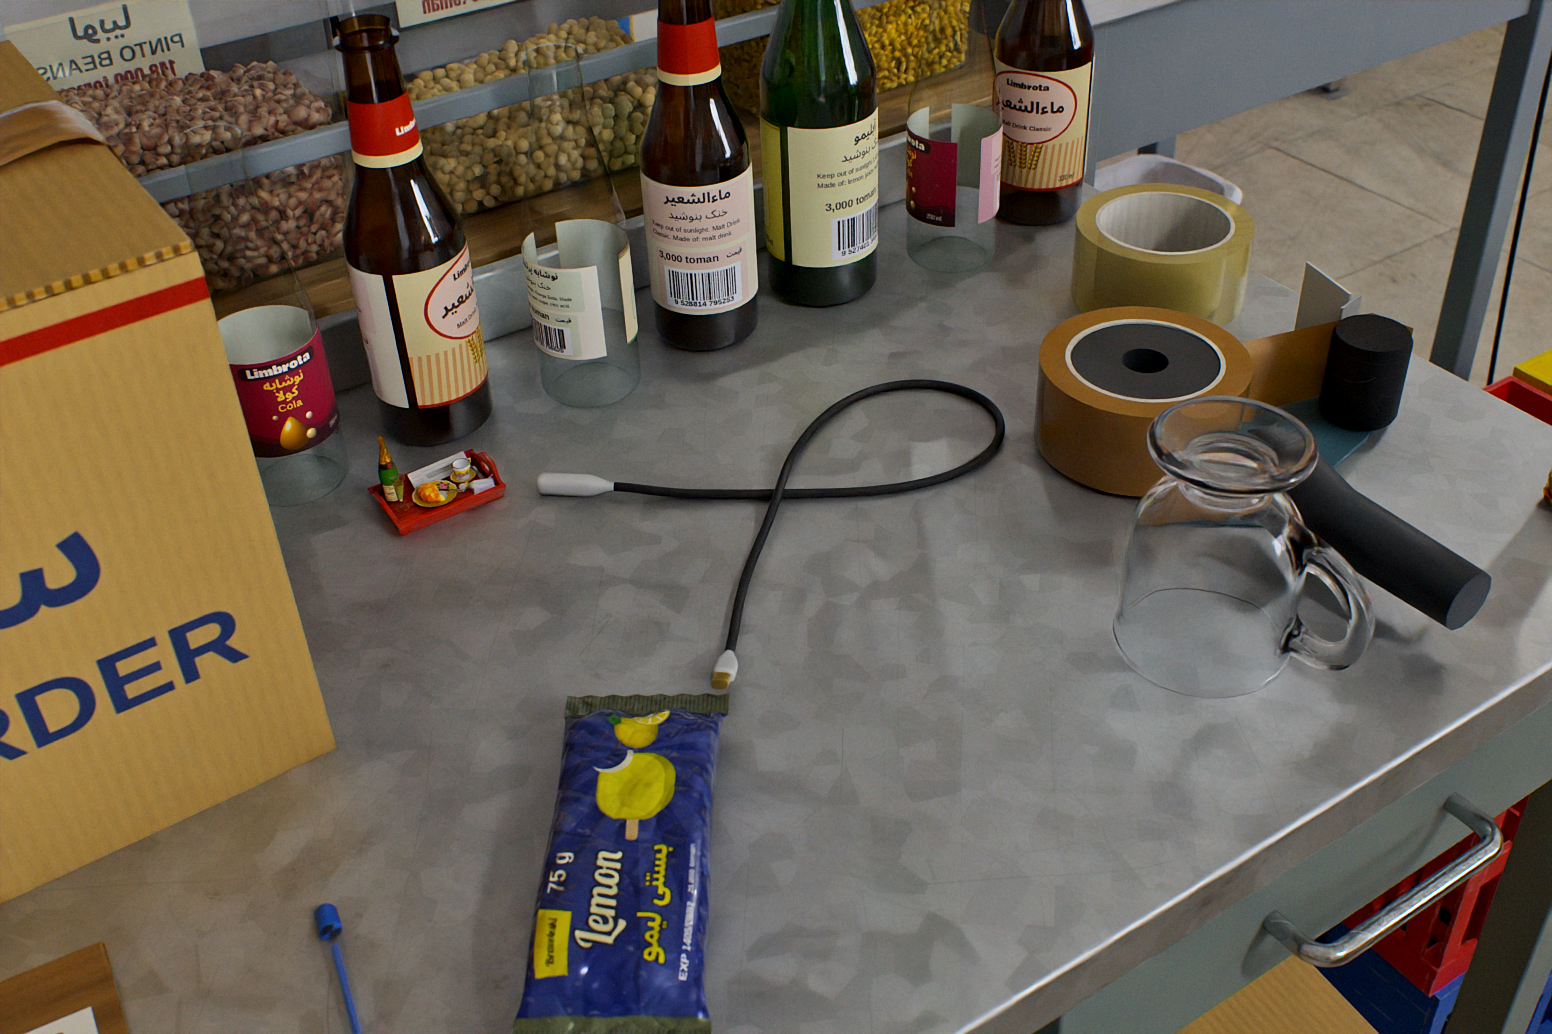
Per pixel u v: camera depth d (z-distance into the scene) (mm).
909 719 699
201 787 665
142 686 624
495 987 595
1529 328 2412
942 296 990
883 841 644
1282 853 648
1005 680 716
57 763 618
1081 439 811
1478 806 779
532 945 577
